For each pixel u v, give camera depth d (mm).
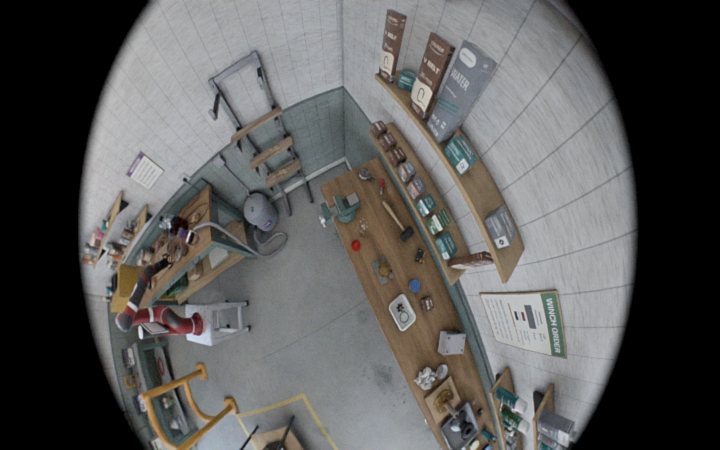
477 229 571
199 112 634
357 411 1351
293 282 1729
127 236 453
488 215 367
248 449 971
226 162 1096
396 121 813
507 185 373
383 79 511
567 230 196
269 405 1269
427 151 696
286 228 1896
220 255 1497
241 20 413
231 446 917
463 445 560
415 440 1217
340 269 1807
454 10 236
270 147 1195
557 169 193
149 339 940
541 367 287
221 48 460
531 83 175
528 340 368
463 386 741
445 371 765
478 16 193
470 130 433
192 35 279
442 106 352
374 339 1613
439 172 679
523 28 114
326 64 967
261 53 648
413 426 1288
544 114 179
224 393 1200
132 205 484
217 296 1573
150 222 740
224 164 1095
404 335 847
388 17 319
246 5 363
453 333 804
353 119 1347
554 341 238
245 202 1530
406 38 455
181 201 938
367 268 947
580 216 149
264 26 522
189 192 960
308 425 1247
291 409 1292
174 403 767
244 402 1221
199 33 302
